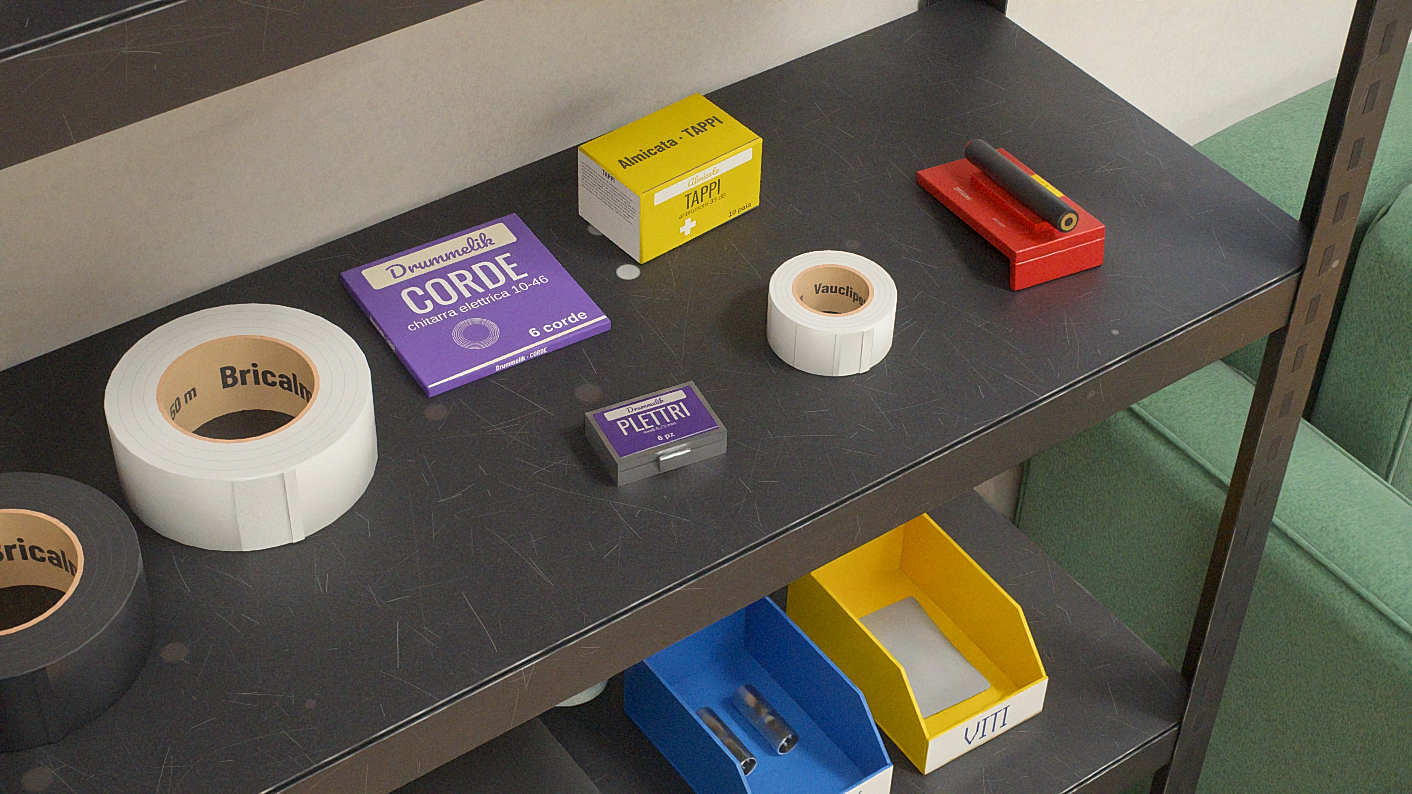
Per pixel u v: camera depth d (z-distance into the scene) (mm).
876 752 1513
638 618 1106
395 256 1282
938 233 1322
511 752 1434
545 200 1335
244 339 1163
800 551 1159
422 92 1291
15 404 1194
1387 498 1647
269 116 1235
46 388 1204
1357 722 1630
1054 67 1451
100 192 1197
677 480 1165
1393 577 1590
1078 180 1363
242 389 1186
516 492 1156
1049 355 1245
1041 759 1560
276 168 1259
